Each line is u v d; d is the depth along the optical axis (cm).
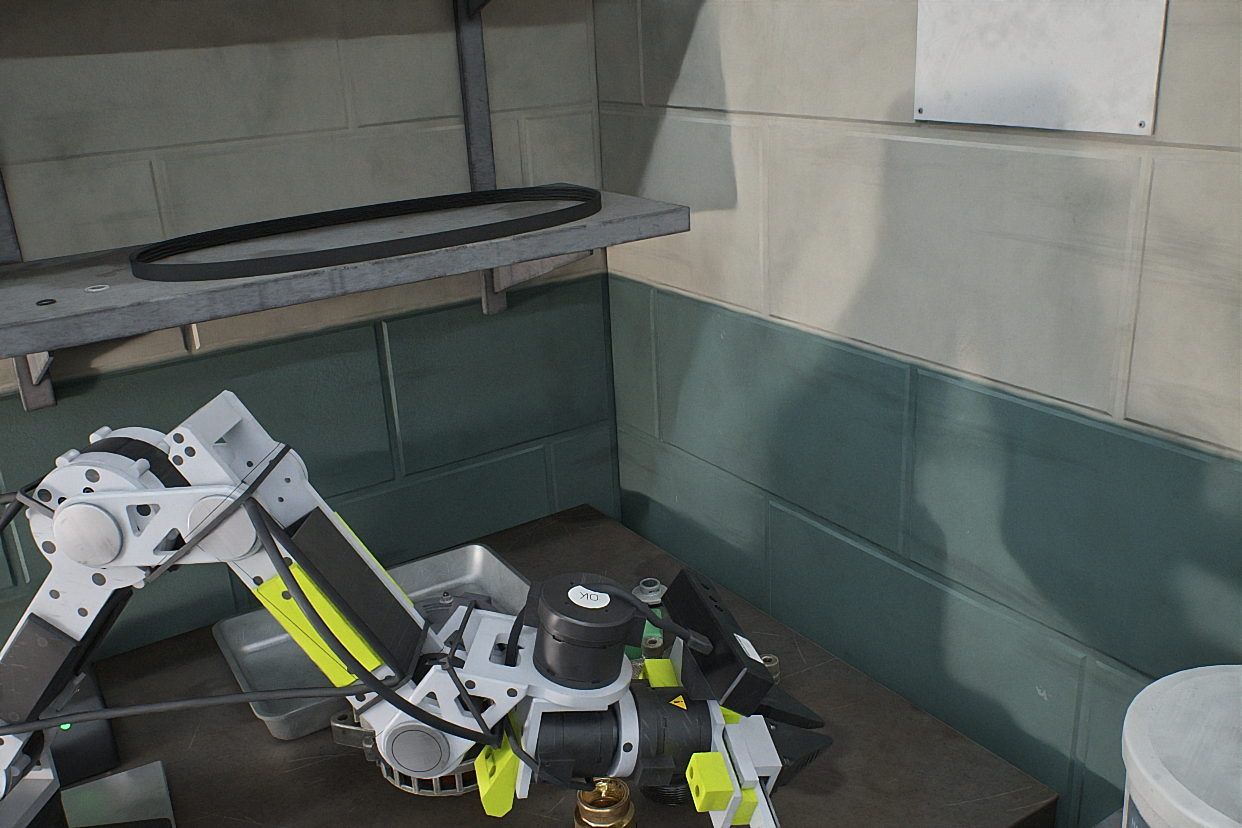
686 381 129.2
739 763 71.4
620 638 68.4
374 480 128.1
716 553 132.4
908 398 100.5
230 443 70.5
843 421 108.2
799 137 104.1
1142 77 74.6
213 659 114.6
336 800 93.0
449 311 127.7
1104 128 77.8
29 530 108.7
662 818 88.9
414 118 119.4
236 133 109.7
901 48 91.6
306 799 93.3
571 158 131.4
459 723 68.8
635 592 121.1
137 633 117.3
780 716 78.0
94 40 100.7
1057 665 93.0
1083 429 85.5
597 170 134.1
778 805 89.7
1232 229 72.4
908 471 102.7
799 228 107.0
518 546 135.1
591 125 131.7
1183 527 80.4
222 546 65.4
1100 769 91.8
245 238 105.4
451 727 64.6
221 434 67.0
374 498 128.7
